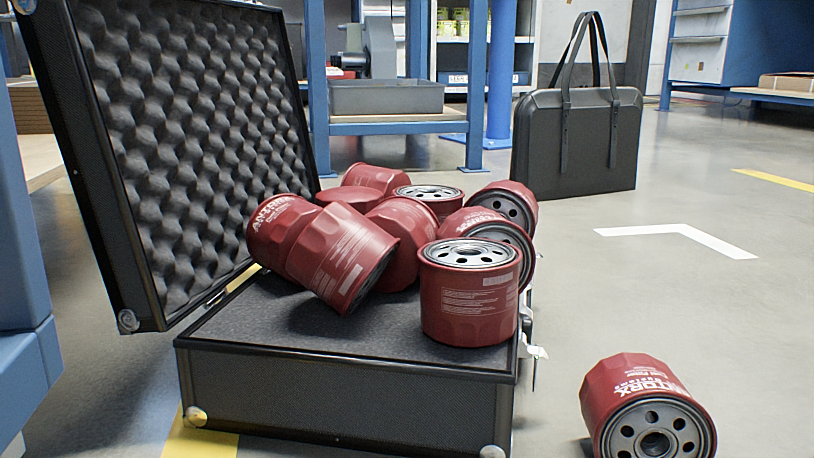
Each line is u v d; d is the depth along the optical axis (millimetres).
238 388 554
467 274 508
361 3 3599
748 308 852
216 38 733
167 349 734
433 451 529
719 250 1097
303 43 4213
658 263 1032
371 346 545
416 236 635
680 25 3408
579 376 674
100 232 533
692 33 3308
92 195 523
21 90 953
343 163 1941
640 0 4660
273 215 668
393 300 646
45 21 482
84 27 518
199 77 682
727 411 609
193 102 672
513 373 494
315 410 544
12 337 326
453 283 514
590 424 506
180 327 793
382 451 541
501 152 2153
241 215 762
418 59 2669
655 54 4739
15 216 316
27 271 326
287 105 908
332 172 1774
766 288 924
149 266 538
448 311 524
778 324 803
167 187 593
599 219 1301
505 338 541
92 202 525
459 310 519
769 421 593
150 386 654
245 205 753
